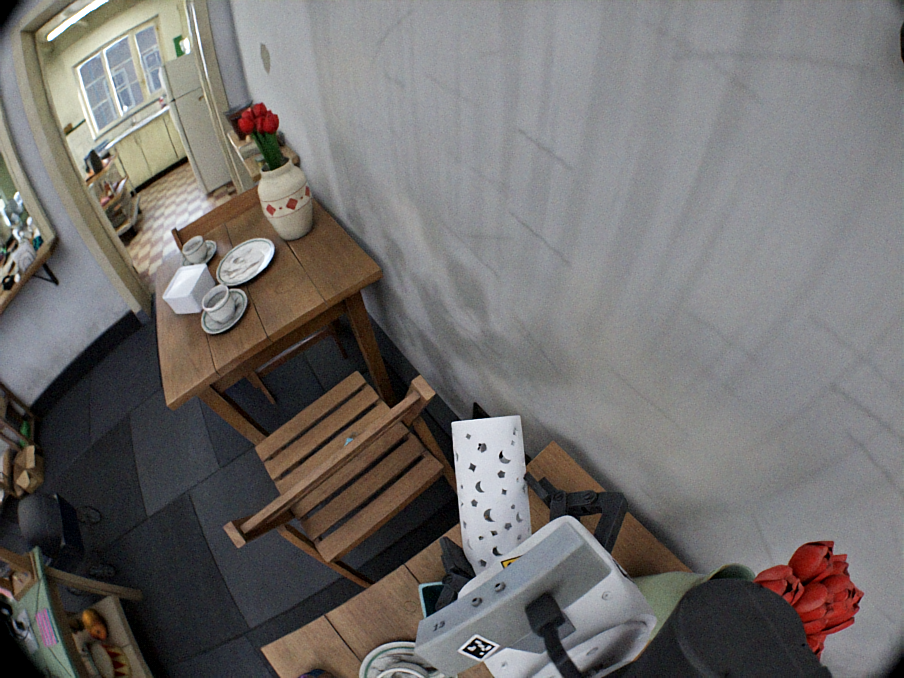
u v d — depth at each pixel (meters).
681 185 0.218
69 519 0.580
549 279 0.407
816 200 0.131
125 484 1.008
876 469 0.122
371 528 0.689
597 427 0.478
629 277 0.309
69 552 0.475
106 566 0.648
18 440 0.802
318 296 0.760
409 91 0.411
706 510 0.349
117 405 1.269
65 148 0.769
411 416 0.734
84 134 2.115
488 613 0.107
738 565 0.211
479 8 0.249
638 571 0.405
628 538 0.442
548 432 0.615
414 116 0.436
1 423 0.583
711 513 0.342
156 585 0.752
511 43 0.255
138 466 1.084
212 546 0.941
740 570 0.211
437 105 0.387
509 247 0.436
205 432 1.255
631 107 0.213
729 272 0.218
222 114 1.343
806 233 0.148
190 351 0.656
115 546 0.790
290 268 0.823
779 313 0.191
